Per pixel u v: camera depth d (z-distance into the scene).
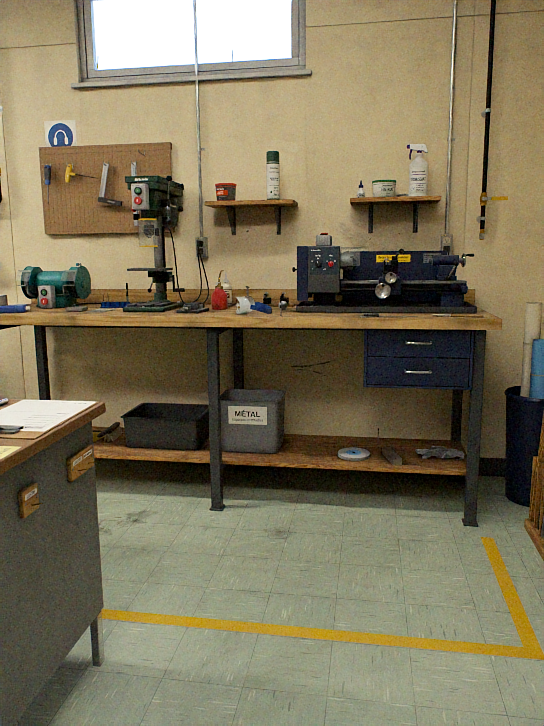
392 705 1.531
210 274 3.152
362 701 1.545
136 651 1.749
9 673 1.250
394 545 2.369
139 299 3.209
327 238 2.689
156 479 3.089
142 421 2.877
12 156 3.216
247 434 2.806
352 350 3.100
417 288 2.656
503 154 2.826
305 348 3.138
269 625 1.865
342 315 2.509
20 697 1.292
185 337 3.234
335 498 2.829
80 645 1.778
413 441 2.976
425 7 2.773
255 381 3.212
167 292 3.178
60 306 3.003
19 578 1.280
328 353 3.123
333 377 3.140
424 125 2.860
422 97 2.841
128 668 1.677
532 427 2.635
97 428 3.251
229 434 2.820
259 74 2.913
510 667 1.667
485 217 2.814
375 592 2.042
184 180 3.090
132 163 3.038
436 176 2.891
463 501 2.781
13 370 3.433
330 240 2.696
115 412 3.376
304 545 2.375
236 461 2.719
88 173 3.139
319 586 2.082
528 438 2.654
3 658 1.228
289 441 2.995
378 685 1.602
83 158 3.130
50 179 3.178
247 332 3.173
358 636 1.807
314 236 3.032
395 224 2.959
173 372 3.279
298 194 3.009
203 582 2.114
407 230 2.955
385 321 2.396
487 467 3.085
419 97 2.843
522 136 2.800
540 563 2.221
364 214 2.975
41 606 1.370
